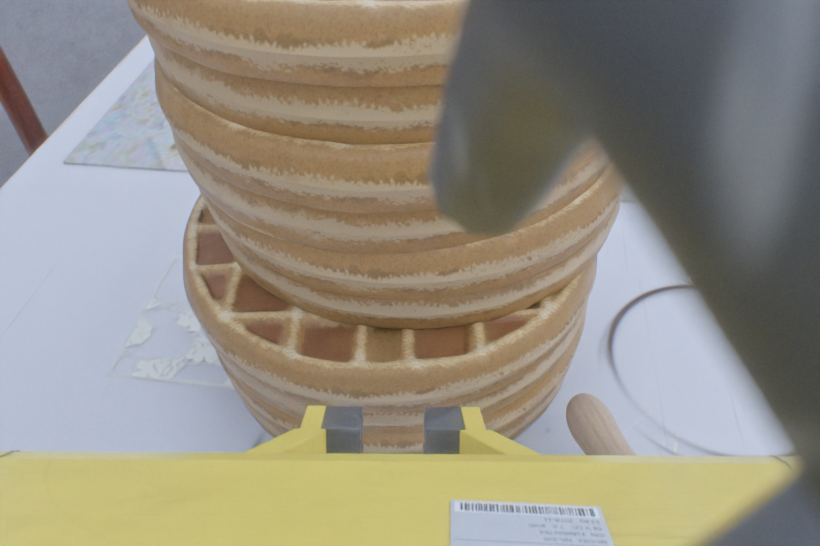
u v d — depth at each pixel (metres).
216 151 0.208
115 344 0.352
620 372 0.330
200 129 0.209
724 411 0.312
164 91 0.224
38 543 0.104
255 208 0.221
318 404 0.244
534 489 0.121
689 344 0.341
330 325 0.252
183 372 0.337
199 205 0.305
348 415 0.175
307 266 0.228
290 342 0.244
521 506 0.115
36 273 0.393
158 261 0.397
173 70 0.211
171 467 0.127
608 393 0.321
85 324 0.363
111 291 0.380
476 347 0.240
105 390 0.331
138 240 0.412
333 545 0.105
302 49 0.170
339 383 0.236
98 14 1.066
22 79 0.973
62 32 1.015
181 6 0.180
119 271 0.392
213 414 0.319
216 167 0.213
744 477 0.126
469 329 0.247
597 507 0.115
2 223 0.427
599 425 0.271
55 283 0.386
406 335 0.245
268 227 0.224
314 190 0.198
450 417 0.175
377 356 0.243
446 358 0.237
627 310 0.356
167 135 0.493
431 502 0.116
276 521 0.111
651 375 0.328
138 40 1.151
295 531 0.108
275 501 0.116
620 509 0.115
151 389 0.330
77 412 0.322
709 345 0.340
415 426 0.258
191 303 0.271
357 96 0.184
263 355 0.242
